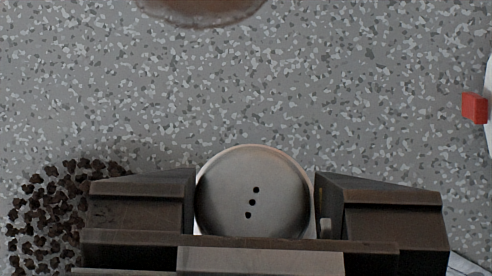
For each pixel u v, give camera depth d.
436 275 0.256
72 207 0.561
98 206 0.270
